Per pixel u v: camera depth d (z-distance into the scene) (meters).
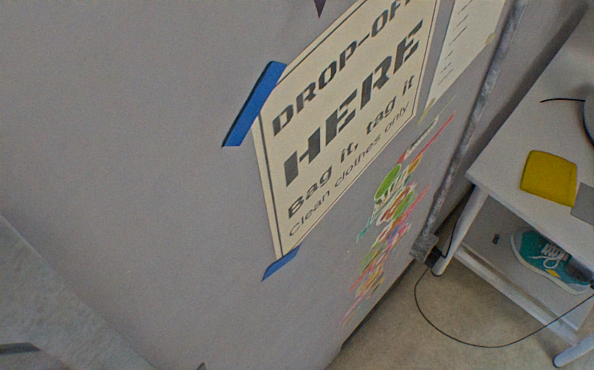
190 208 0.476
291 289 0.910
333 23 0.473
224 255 0.599
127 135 0.351
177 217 0.468
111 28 0.285
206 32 0.351
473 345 2.018
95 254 0.401
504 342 2.023
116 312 0.480
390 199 1.086
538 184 1.457
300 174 0.625
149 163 0.389
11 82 0.253
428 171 1.241
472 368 1.987
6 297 0.218
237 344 0.857
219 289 0.649
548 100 1.591
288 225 0.700
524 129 1.556
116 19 0.284
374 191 0.952
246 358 0.959
